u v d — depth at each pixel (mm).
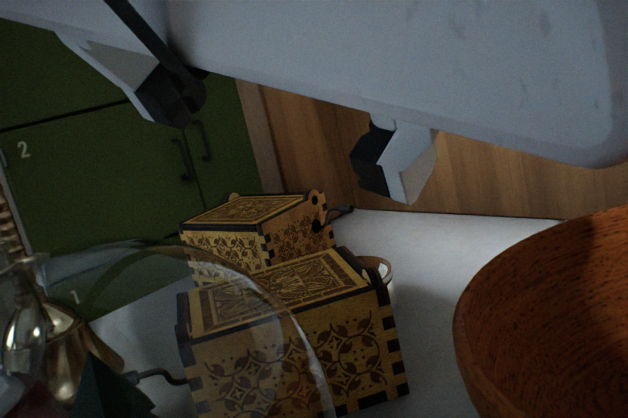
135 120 1536
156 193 1581
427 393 198
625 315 162
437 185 369
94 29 146
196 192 1659
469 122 102
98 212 1483
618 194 293
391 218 389
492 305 144
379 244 346
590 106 85
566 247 162
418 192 161
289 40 110
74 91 1434
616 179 291
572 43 77
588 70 79
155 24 129
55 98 1406
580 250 163
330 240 335
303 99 393
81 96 1445
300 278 213
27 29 1360
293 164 390
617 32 70
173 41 131
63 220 1429
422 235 345
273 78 123
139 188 1550
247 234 304
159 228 1591
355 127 402
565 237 162
